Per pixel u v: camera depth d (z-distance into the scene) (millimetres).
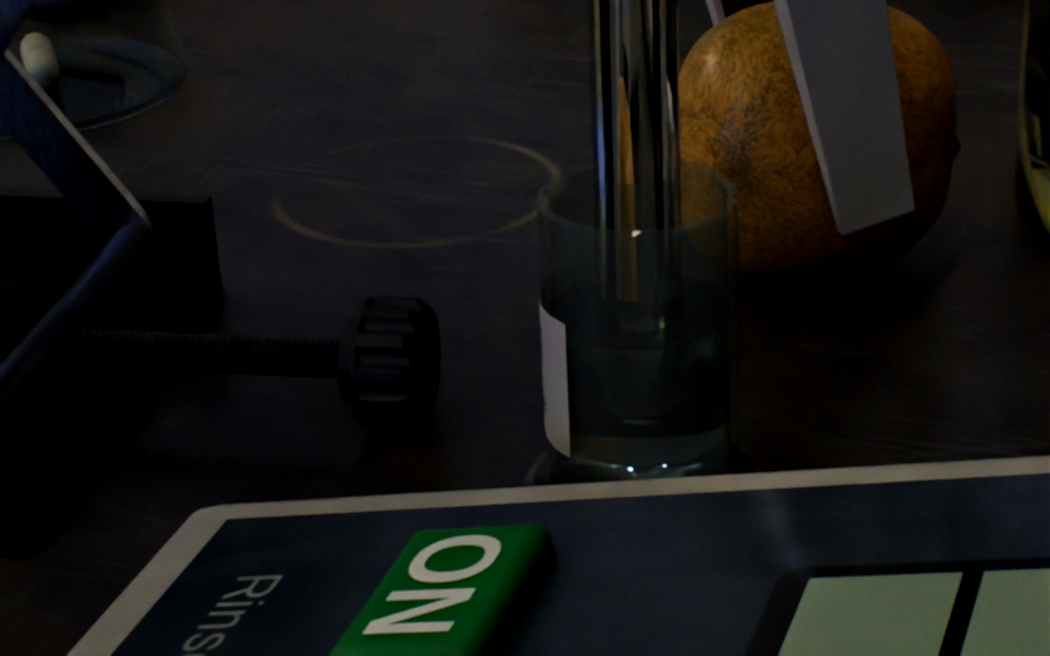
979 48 500
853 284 395
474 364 374
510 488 262
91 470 347
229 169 456
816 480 245
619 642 223
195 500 338
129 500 339
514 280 402
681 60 502
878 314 384
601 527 246
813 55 354
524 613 233
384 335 343
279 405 364
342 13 542
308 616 243
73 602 314
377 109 483
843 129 361
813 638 214
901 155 366
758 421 352
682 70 386
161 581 260
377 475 342
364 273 408
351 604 243
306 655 235
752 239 378
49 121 387
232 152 464
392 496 266
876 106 361
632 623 226
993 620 210
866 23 353
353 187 444
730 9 401
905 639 210
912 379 362
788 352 373
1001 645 206
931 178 381
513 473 341
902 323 380
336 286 403
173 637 246
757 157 370
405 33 527
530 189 440
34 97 386
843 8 351
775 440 346
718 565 232
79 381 364
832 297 391
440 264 410
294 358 352
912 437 345
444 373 371
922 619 213
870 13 353
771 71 370
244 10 547
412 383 343
